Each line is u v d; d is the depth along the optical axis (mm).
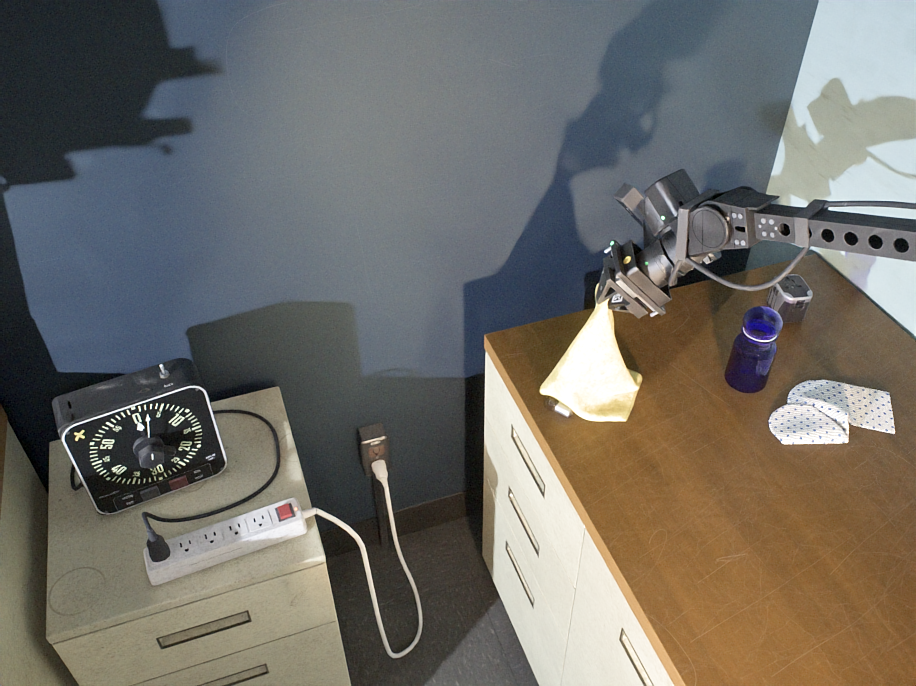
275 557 1227
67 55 1062
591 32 1289
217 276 1345
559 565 1285
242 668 1347
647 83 1384
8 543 1163
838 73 1390
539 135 1379
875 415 1225
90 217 1210
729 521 1095
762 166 1594
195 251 1303
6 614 1089
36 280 1244
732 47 1395
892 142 1316
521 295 1598
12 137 1103
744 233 980
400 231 1409
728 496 1125
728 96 1459
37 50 1046
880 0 1274
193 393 1213
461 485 1921
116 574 1209
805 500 1118
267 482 1323
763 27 1390
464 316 1584
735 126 1508
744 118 1503
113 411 1166
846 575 1032
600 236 1569
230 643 1291
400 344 1575
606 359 1196
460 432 1799
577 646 1294
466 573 1887
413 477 1843
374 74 1215
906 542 1067
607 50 1319
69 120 1113
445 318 1571
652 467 1164
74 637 1160
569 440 1203
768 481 1143
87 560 1228
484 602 1833
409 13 1175
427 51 1220
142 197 1217
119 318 1334
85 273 1264
